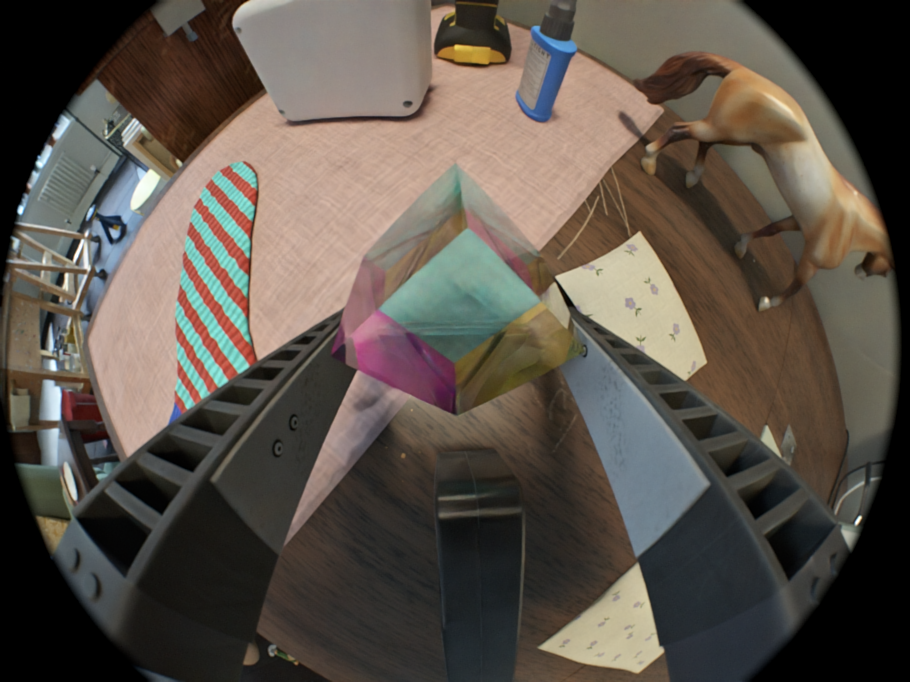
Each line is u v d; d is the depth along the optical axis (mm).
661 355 118
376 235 142
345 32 81
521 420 133
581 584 121
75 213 853
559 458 131
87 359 127
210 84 142
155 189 724
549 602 119
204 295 132
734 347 141
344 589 118
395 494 127
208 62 118
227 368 126
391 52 97
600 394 66
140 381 127
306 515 123
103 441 744
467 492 77
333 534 123
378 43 90
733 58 73
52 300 874
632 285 122
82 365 656
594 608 115
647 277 123
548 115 150
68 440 248
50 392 762
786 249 158
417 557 123
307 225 142
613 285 124
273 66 94
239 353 128
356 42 88
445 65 163
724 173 163
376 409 131
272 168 148
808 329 147
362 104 136
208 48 103
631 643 109
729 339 141
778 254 155
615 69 176
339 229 142
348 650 110
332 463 127
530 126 155
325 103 133
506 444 131
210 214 139
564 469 130
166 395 127
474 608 68
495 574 70
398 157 148
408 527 125
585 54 178
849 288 95
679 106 173
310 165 147
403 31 84
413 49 97
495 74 162
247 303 134
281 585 116
